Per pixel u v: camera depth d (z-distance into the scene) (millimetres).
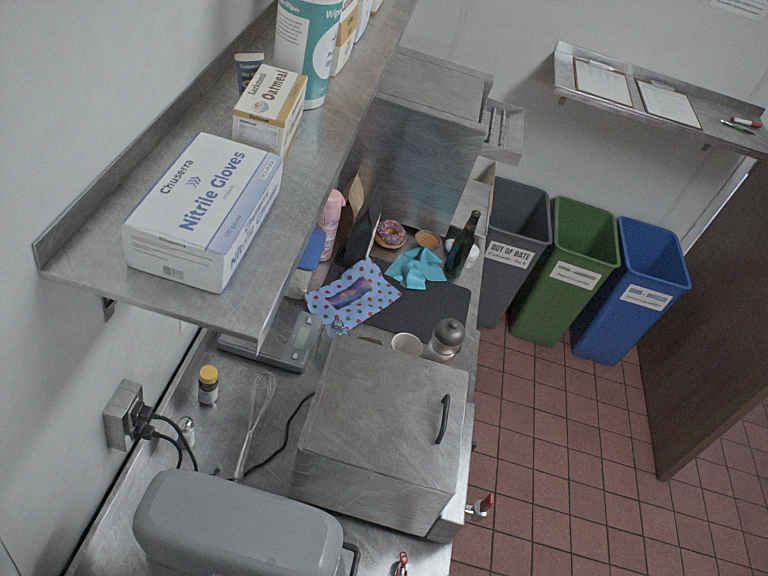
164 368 1261
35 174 611
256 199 736
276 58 983
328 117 1032
